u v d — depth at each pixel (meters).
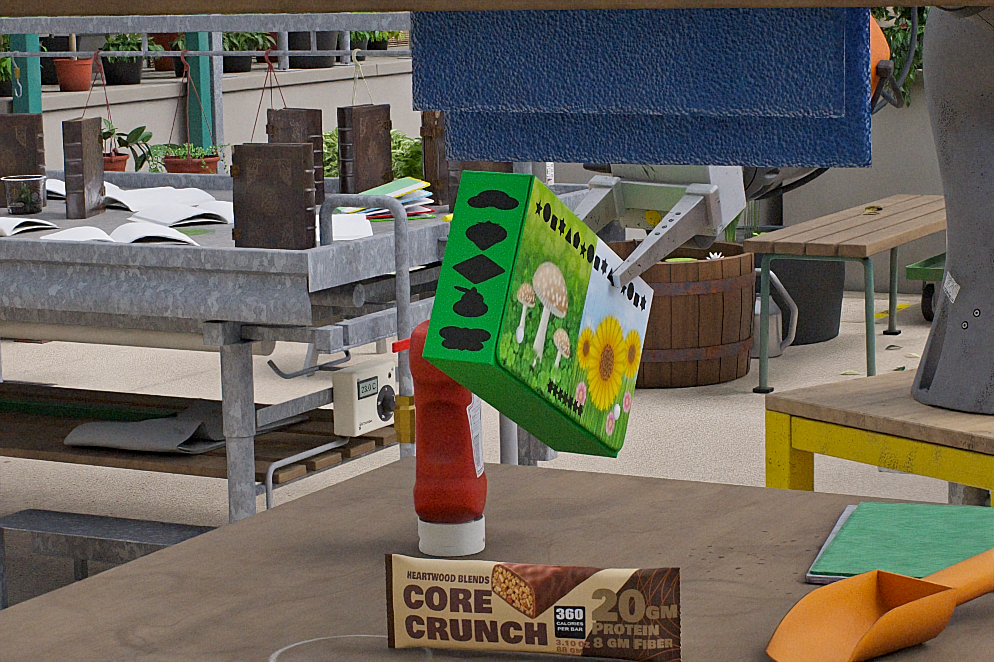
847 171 8.635
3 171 5.155
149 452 4.473
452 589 1.479
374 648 1.507
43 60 8.774
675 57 1.231
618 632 1.456
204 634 1.546
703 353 6.830
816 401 2.392
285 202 4.109
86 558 4.666
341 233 4.433
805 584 1.634
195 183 5.483
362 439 4.550
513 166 5.348
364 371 4.427
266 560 1.734
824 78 1.196
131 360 7.538
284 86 9.326
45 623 1.580
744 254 6.911
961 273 2.341
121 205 5.060
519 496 1.921
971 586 1.504
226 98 8.985
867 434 2.328
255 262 4.019
